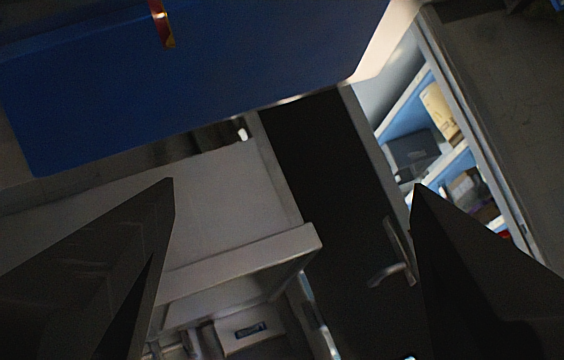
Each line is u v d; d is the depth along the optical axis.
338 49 0.870
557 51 3.267
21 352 0.100
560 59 3.255
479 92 3.112
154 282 0.160
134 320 0.148
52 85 0.688
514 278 0.129
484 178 3.426
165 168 2.032
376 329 2.196
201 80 0.806
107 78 0.719
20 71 0.643
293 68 0.871
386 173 1.870
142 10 0.648
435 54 3.180
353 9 0.789
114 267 0.132
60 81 0.688
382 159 1.881
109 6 0.636
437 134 4.617
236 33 0.739
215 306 2.446
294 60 0.851
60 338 0.109
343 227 2.190
